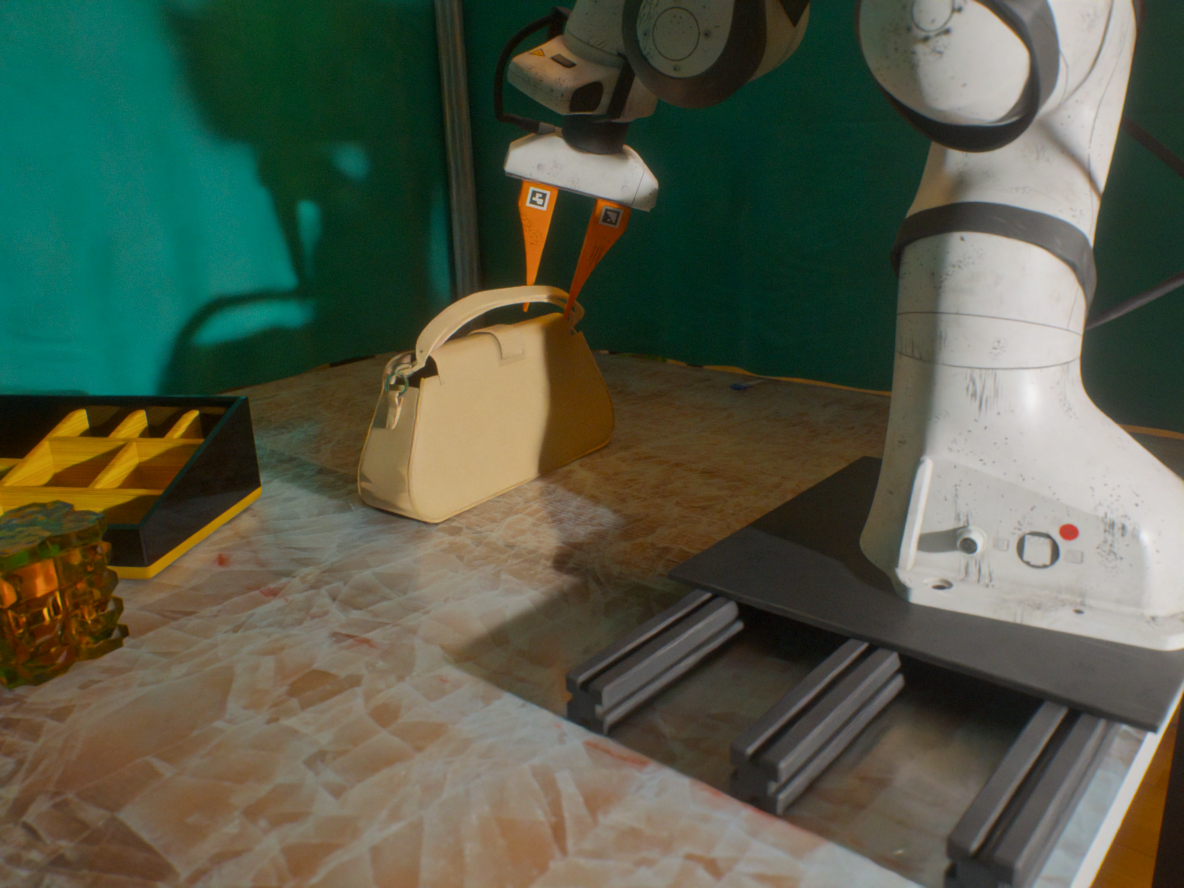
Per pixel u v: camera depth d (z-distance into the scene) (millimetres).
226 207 1277
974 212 566
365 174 1433
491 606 693
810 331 1248
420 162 1521
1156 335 1000
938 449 595
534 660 620
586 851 454
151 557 745
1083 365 1037
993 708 552
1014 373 574
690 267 1333
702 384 1264
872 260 1164
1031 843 407
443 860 452
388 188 1461
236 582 745
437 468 841
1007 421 578
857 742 526
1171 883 1059
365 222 1450
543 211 868
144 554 738
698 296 1337
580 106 755
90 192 1155
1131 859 1662
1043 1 458
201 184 1256
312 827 477
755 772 473
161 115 1198
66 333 1151
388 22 1418
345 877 444
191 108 1229
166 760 533
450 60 1470
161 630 676
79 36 1118
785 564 657
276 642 654
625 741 535
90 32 1123
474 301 837
